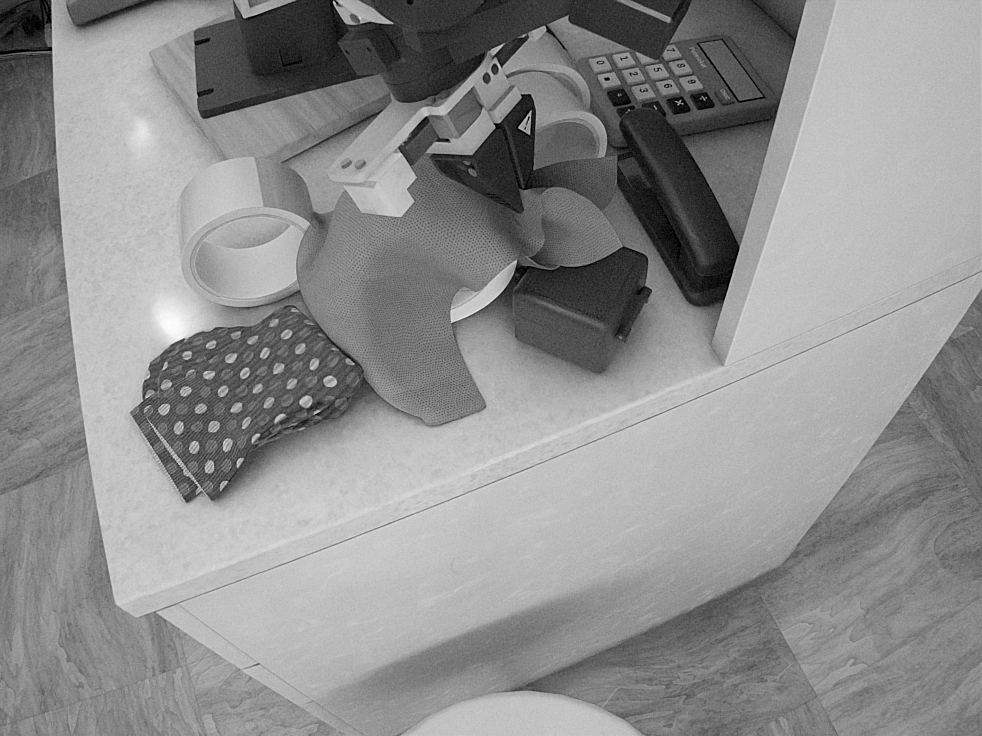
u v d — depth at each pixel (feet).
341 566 1.735
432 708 3.326
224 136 2.106
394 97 1.366
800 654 3.698
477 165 1.372
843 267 1.567
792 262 1.463
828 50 1.035
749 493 2.579
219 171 1.667
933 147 1.345
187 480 1.609
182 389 1.685
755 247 1.407
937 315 2.030
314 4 2.053
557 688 3.696
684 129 2.065
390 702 2.947
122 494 1.611
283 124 2.115
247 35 2.078
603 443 1.761
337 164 1.304
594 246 1.578
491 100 1.400
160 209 2.050
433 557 1.900
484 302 1.770
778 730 3.509
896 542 3.965
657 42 1.045
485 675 3.177
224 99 2.147
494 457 1.621
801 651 3.705
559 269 1.646
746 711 3.572
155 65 2.365
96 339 1.832
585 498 1.986
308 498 1.591
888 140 1.269
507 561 2.132
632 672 3.715
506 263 1.487
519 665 3.271
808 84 1.094
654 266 1.860
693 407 1.808
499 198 1.494
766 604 3.848
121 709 3.691
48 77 6.559
